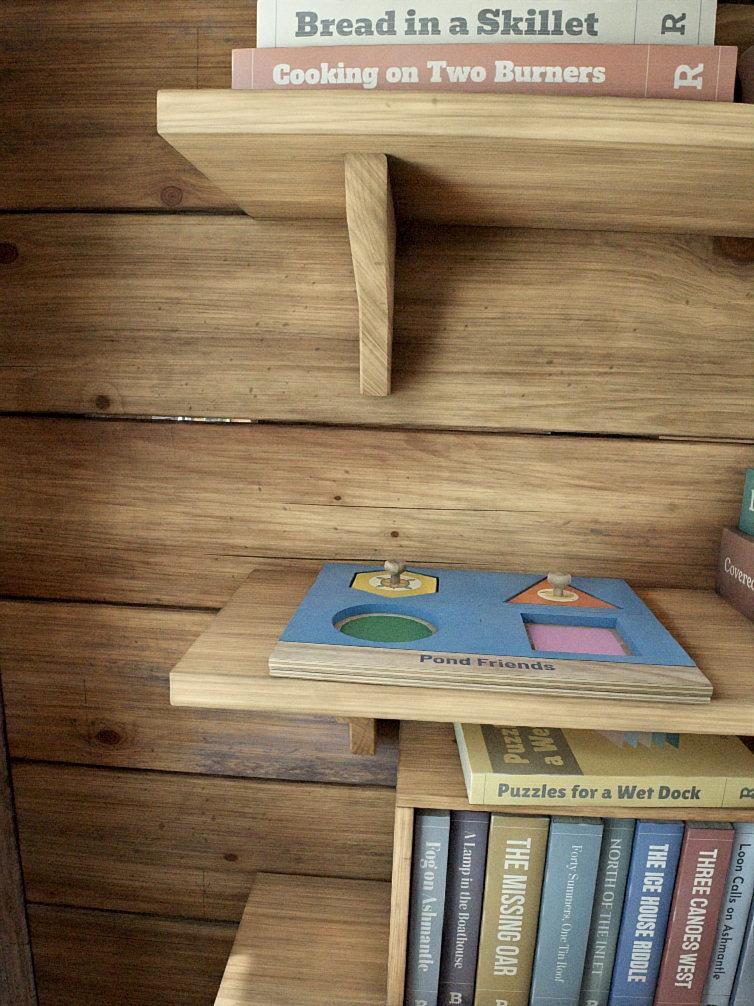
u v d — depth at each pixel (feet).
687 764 1.455
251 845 2.133
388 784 2.063
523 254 1.742
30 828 2.168
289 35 1.141
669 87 1.070
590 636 1.471
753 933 1.522
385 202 1.224
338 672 1.252
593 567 1.894
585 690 1.221
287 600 1.687
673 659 1.305
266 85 1.144
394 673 1.243
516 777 1.407
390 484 1.878
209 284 1.798
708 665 1.378
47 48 1.699
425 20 1.115
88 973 2.271
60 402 1.882
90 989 2.285
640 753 1.496
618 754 1.490
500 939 1.558
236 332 1.819
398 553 1.916
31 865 2.197
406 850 1.478
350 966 1.798
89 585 1.985
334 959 1.819
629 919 1.530
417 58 1.108
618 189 1.323
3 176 1.769
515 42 1.108
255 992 1.706
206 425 1.873
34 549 1.972
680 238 1.712
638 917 1.527
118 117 1.726
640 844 1.489
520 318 1.774
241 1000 1.681
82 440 1.900
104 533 1.951
